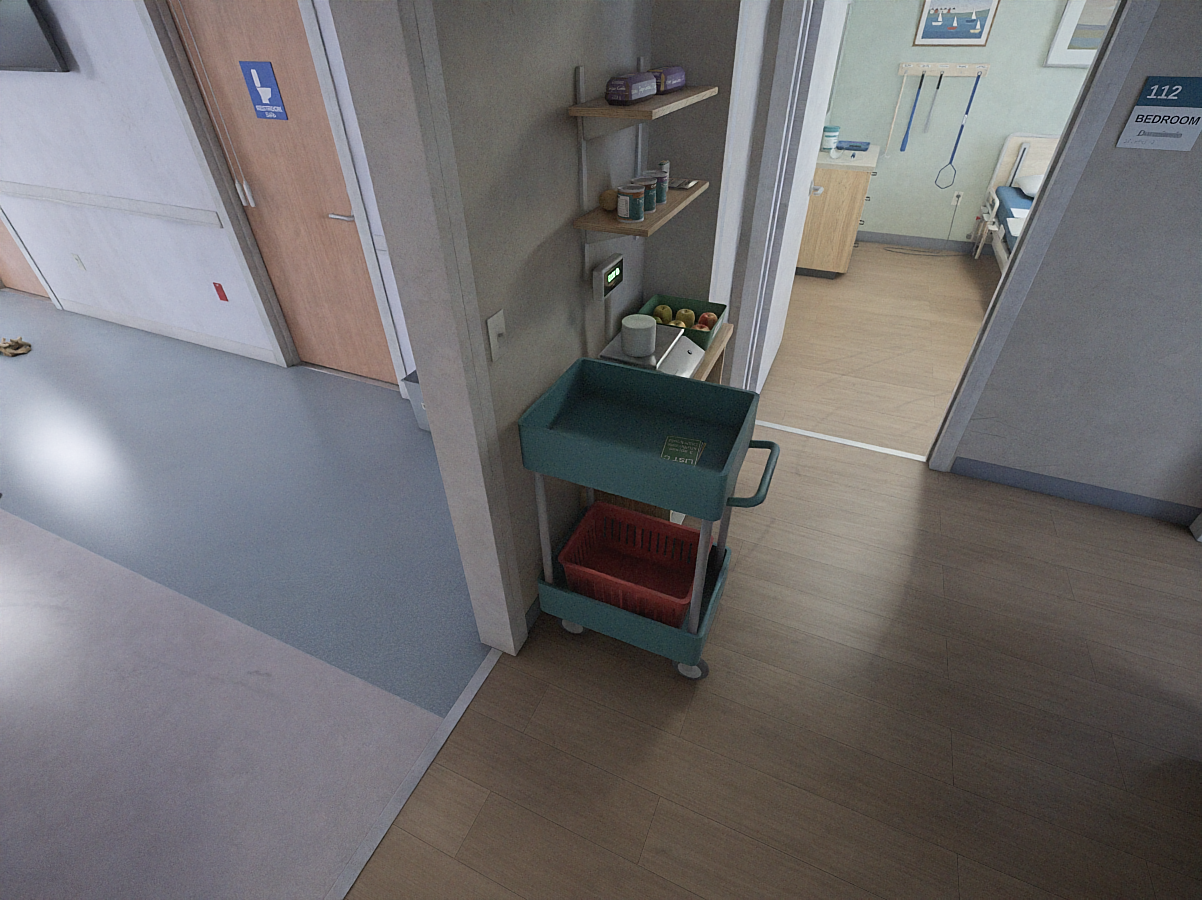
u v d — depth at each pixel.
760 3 1.908
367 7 0.919
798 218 3.015
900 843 1.522
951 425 2.615
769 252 2.562
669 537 1.967
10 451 2.954
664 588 1.966
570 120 1.491
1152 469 2.390
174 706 1.844
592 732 1.766
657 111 1.391
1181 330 2.091
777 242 2.617
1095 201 1.986
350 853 1.514
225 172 2.998
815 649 1.991
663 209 1.693
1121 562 2.294
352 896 1.440
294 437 3.032
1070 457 2.495
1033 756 1.698
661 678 1.908
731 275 2.567
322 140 2.672
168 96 2.790
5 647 2.024
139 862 1.502
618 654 1.981
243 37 2.534
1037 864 1.482
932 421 3.101
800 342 3.866
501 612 1.844
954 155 4.885
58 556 2.368
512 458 1.636
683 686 1.885
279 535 2.454
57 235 3.877
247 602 2.172
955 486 2.672
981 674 1.910
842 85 4.971
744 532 2.445
